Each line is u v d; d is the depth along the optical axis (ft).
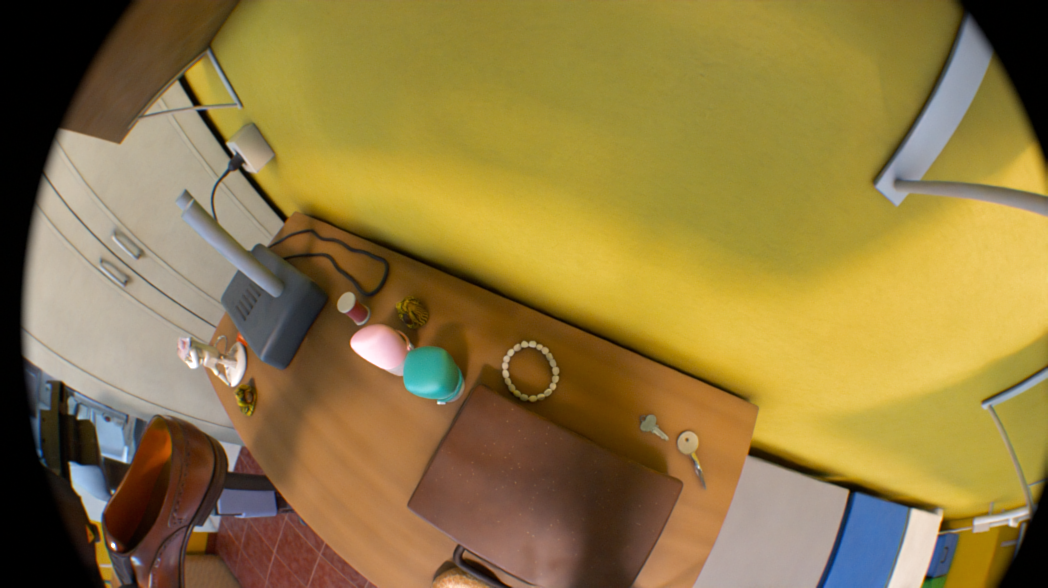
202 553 1.858
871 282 0.391
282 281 1.142
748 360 0.896
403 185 0.938
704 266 0.664
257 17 0.290
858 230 0.341
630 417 1.075
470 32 0.376
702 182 0.481
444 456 0.885
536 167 0.644
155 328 1.027
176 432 0.278
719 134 0.382
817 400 0.852
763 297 0.634
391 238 1.423
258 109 0.759
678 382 1.119
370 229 1.449
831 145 0.271
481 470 0.866
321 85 0.579
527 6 0.307
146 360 0.943
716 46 0.259
